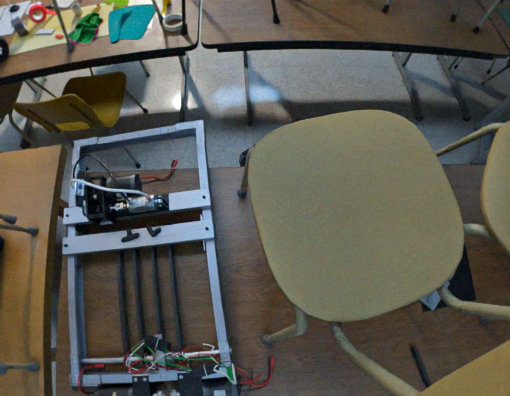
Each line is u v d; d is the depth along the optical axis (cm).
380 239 48.4
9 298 80.3
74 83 150.7
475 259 88.8
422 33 125.5
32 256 85.7
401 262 46.9
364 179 52.0
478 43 126.3
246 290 85.0
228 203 94.0
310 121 56.6
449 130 193.9
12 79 119.1
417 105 192.4
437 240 48.2
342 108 196.3
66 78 202.9
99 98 148.3
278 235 47.9
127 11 123.1
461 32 128.3
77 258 82.3
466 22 131.8
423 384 75.3
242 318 82.2
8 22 126.0
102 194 76.2
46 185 94.5
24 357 74.2
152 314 81.6
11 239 87.2
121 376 70.8
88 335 78.3
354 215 49.8
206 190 87.1
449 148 83.0
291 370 77.3
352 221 49.4
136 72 204.2
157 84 200.3
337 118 56.9
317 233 48.5
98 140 95.6
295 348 79.5
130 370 70.1
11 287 81.6
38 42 119.4
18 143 182.8
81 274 84.3
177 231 82.7
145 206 79.0
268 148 53.4
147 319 81.0
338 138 54.4
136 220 91.3
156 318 77.6
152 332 79.8
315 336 80.7
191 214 92.5
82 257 85.2
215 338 80.0
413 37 123.9
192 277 85.8
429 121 195.7
